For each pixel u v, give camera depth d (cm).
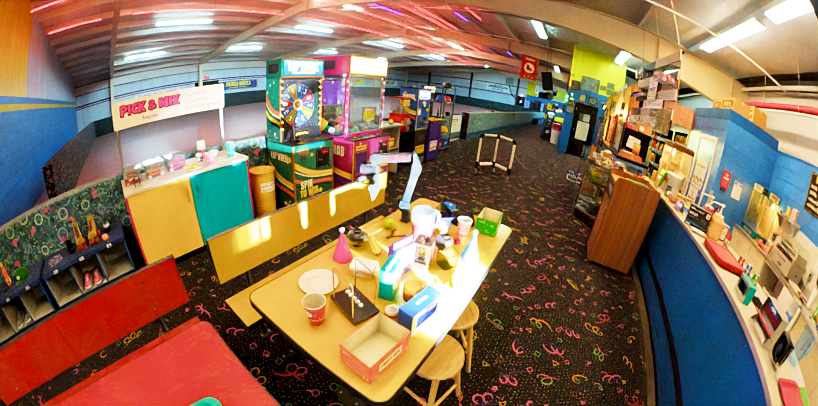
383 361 80.9
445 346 130.2
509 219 374.9
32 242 100.0
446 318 109.2
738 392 39.6
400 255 125.6
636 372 145.0
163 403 55.3
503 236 174.7
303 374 150.8
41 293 108.7
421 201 213.8
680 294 142.1
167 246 204.9
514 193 473.7
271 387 138.1
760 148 168.1
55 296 111.5
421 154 568.5
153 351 70.8
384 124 447.2
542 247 312.2
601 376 148.9
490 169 598.7
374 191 164.0
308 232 179.9
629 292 234.6
